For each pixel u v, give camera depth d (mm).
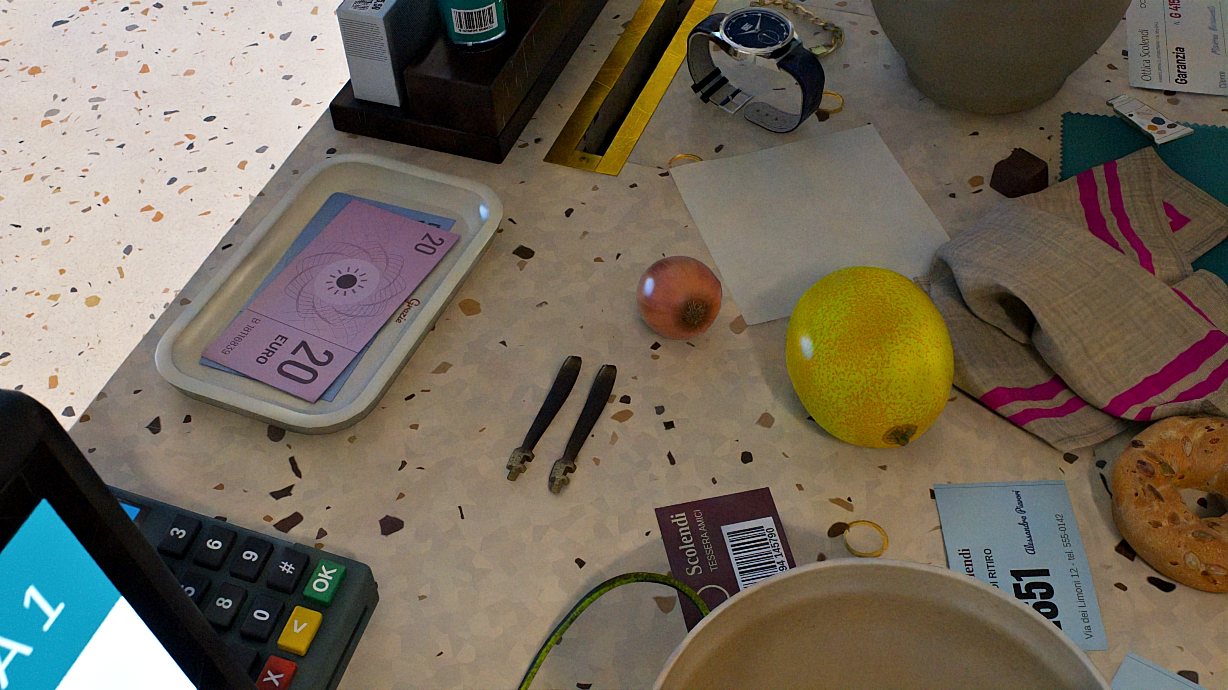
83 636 262
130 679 272
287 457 715
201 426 732
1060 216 793
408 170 833
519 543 673
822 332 667
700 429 714
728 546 664
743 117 875
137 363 764
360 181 844
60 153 2375
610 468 700
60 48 2577
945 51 810
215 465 714
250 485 705
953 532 662
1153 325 709
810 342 670
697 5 955
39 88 2499
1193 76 879
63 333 2093
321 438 723
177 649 284
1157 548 631
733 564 657
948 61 817
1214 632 623
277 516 691
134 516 630
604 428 717
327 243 809
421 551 673
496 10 822
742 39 830
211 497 701
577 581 658
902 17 814
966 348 717
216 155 2349
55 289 2157
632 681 622
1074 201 797
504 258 803
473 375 746
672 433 713
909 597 535
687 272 729
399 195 836
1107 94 872
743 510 678
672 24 987
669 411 723
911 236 797
